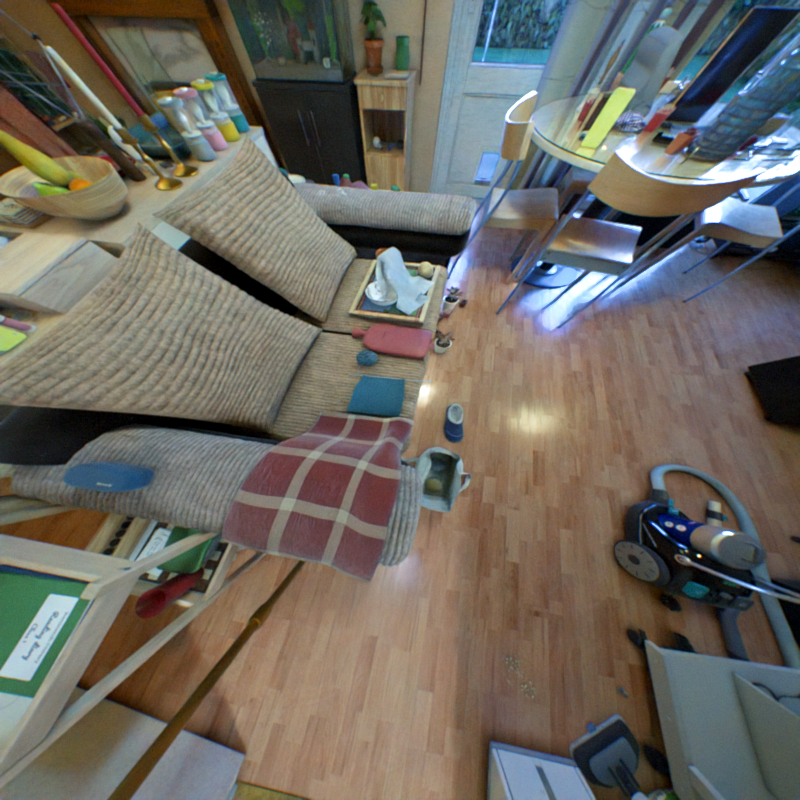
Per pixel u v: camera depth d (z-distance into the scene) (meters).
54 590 0.313
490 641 0.789
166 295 0.440
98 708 0.701
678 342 1.324
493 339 1.335
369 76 1.222
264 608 0.361
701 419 1.127
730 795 0.594
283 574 0.868
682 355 1.286
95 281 0.524
